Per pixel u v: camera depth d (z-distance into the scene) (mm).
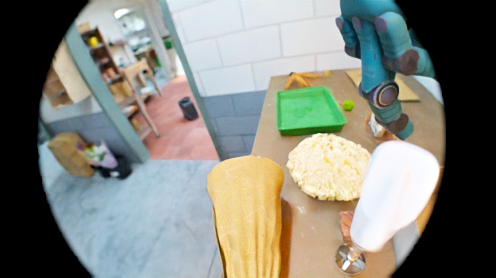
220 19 1016
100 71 3151
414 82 744
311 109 736
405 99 635
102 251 1330
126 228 1491
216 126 1555
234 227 302
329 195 368
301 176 403
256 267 268
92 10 2830
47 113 2088
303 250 342
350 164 372
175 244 1301
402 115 201
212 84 1305
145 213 1590
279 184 366
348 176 355
